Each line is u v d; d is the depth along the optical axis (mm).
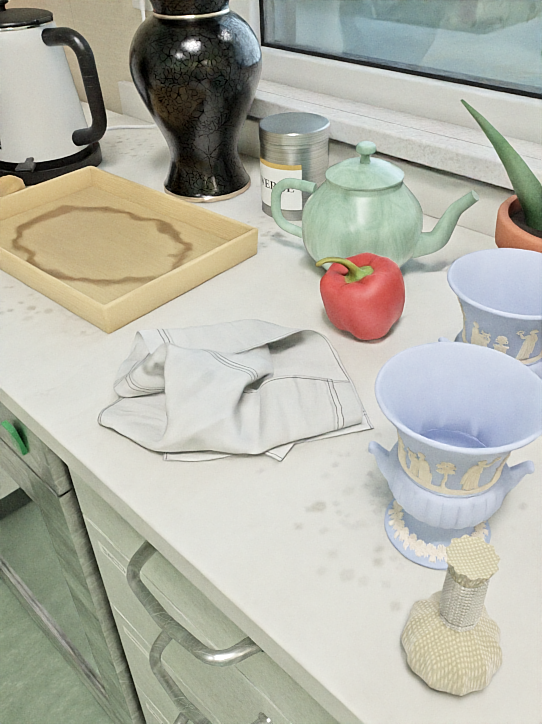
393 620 414
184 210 858
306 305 710
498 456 374
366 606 423
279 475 515
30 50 923
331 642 404
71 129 1003
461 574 323
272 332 632
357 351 641
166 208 882
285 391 546
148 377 569
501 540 460
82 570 754
